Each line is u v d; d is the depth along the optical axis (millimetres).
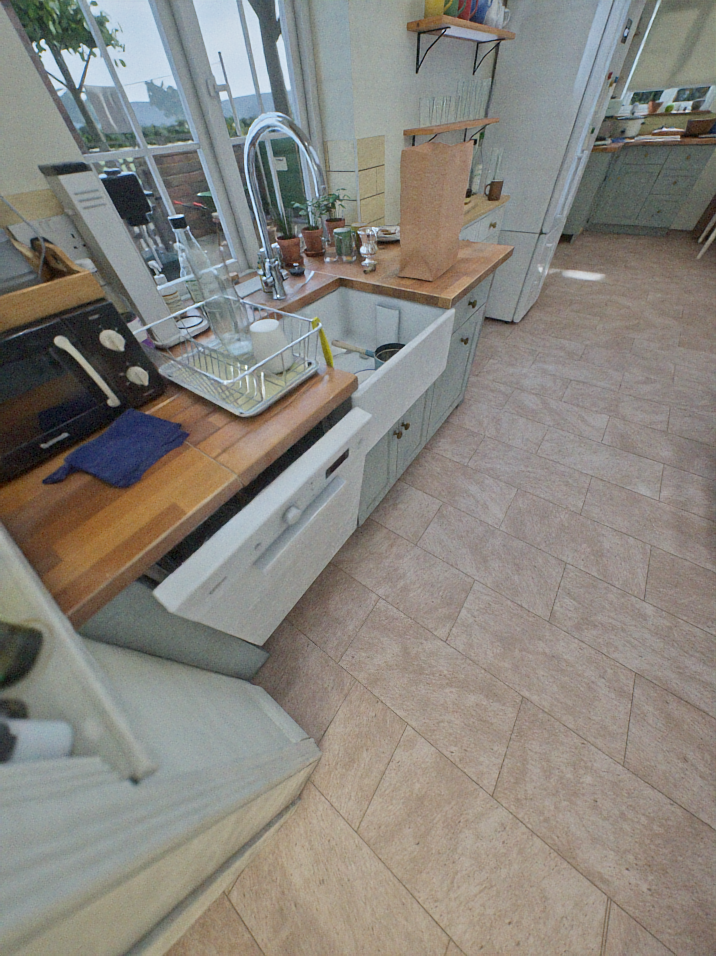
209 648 809
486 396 2115
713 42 3391
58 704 334
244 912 789
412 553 1399
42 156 676
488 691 1057
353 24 1098
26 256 623
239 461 606
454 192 1044
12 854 187
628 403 1988
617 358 2328
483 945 739
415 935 753
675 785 891
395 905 783
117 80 858
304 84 1242
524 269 2422
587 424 1882
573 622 1181
